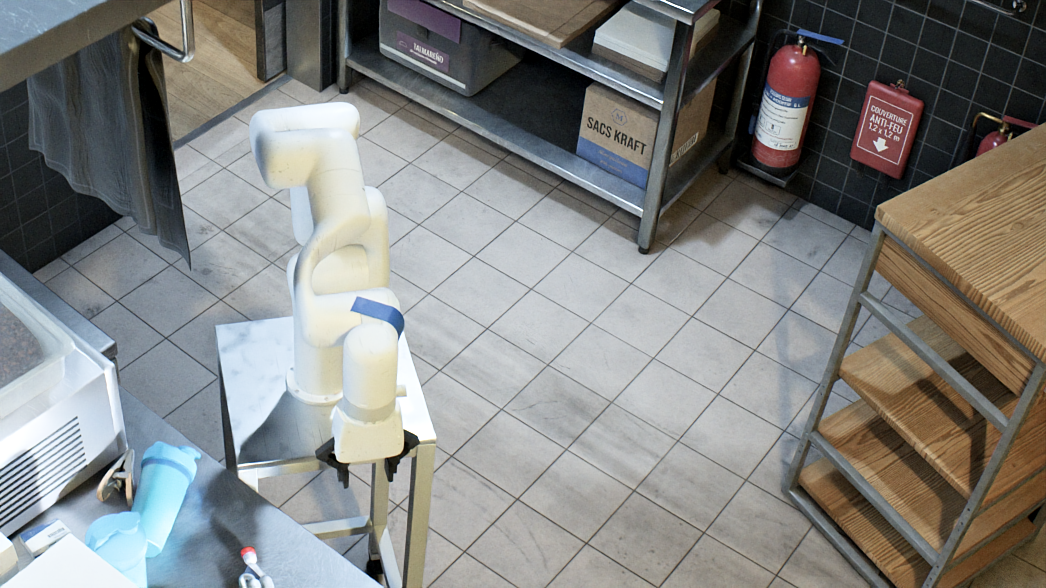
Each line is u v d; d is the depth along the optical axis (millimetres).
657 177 3767
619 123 3912
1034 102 3414
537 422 3398
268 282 3863
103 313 3753
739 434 3331
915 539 2720
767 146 3936
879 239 2666
